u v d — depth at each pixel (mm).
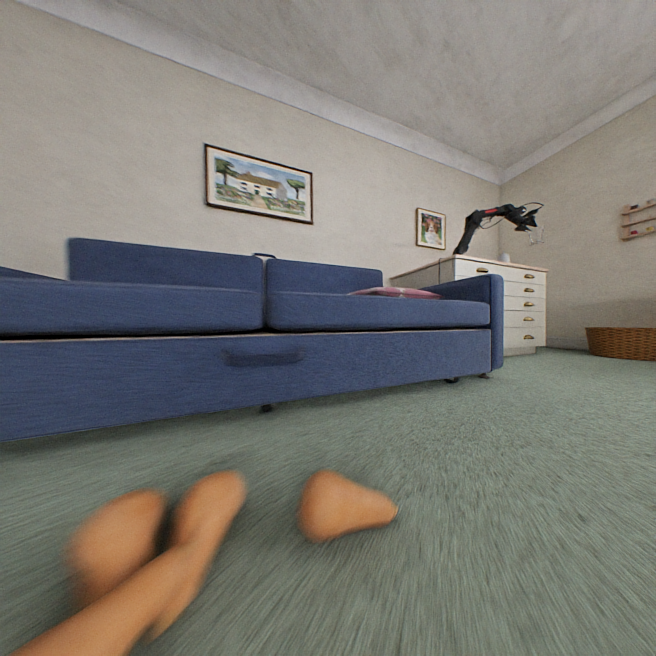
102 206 1023
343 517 206
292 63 1187
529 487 278
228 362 387
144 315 368
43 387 327
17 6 912
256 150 1281
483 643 143
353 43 1103
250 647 142
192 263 985
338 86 1304
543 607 161
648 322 1328
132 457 343
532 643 143
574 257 1642
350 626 152
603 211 1499
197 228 1171
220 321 412
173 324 385
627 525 226
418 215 1729
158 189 1104
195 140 1163
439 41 1097
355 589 173
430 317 617
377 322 549
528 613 158
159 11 987
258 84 1263
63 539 213
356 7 977
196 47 1110
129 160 1058
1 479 296
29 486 283
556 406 542
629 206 1386
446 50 1133
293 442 384
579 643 143
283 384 465
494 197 2129
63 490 276
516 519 233
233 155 1217
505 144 1736
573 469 311
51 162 956
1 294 306
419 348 612
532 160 1873
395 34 1069
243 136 1253
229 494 225
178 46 1099
